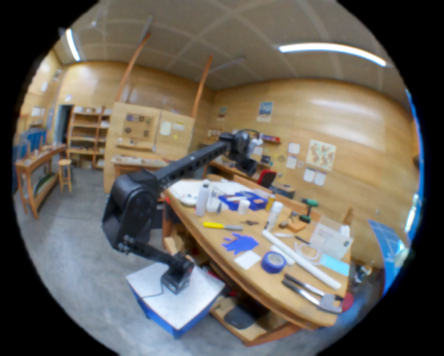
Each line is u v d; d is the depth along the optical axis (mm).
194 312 326
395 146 673
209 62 2710
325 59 1340
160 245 1536
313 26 682
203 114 5340
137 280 394
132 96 3496
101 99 2818
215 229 762
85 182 2185
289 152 2885
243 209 1012
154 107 4110
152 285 403
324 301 211
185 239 1300
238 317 538
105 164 2081
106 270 777
